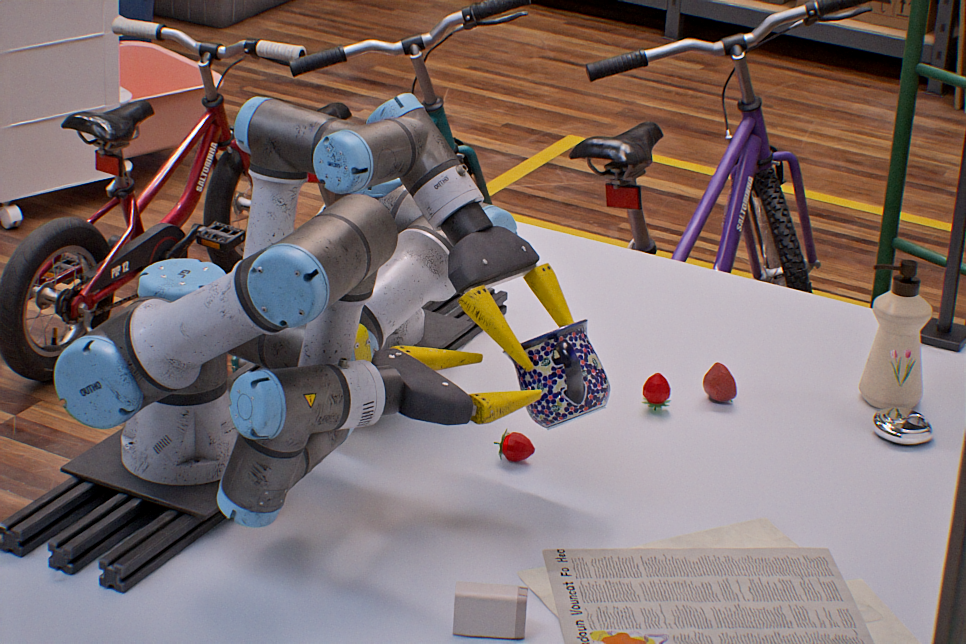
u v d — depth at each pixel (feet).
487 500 7.695
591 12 21.487
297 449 6.839
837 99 19.428
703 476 7.934
